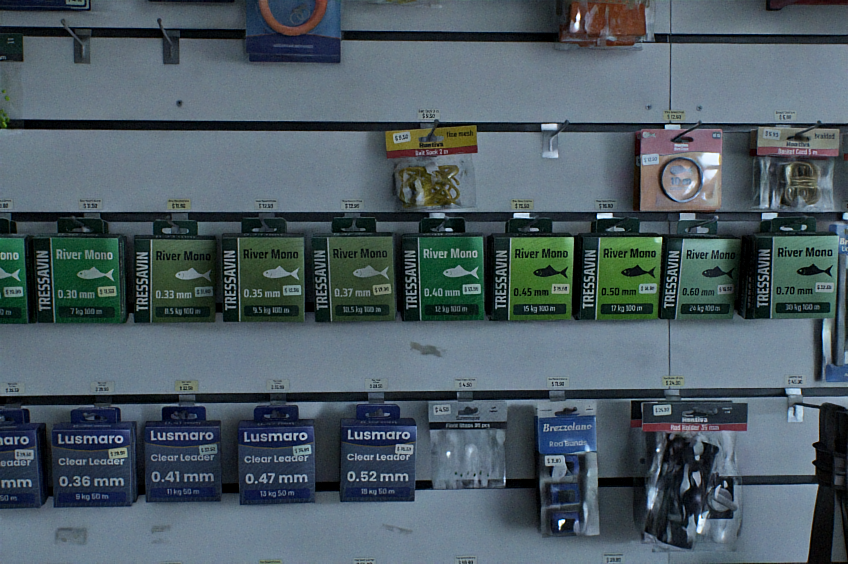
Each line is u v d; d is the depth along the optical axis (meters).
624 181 1.577
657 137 1.540
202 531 1.551
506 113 1.564
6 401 1.536
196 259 1.489
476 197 1.564
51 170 1.526
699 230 1.585
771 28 1.585
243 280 1.466
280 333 1.551
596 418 1.582
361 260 1.462
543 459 1.531
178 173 1.537
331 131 1.549
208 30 1.539
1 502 1.469
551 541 1.582
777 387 1.598
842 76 1.593
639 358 1.584
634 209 1.569
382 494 1.501
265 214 1.552
